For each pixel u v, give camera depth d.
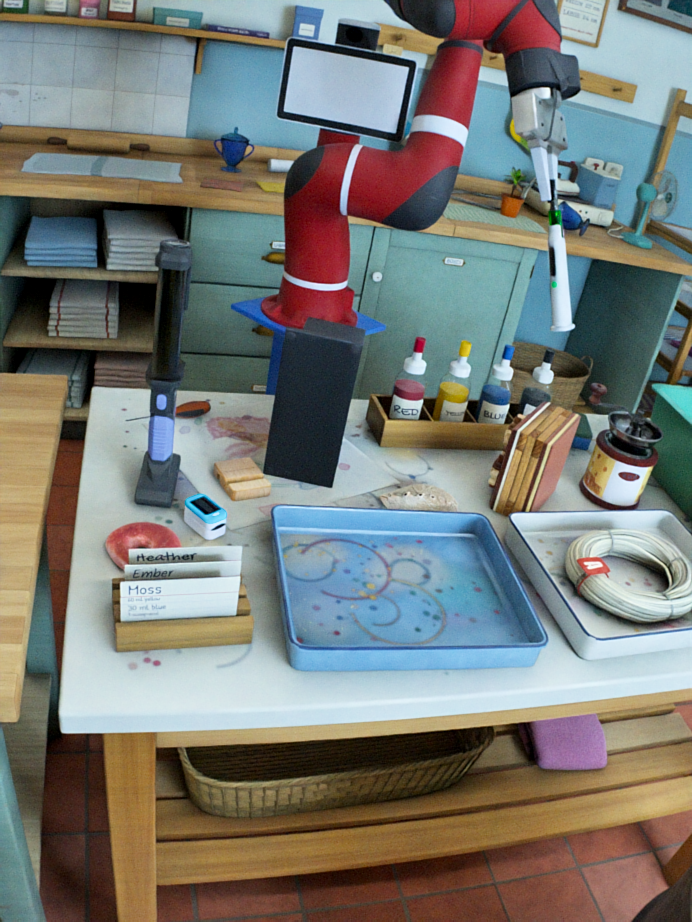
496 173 3.041
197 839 1.470
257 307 1.631
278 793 1.204
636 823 1.676
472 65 1.326
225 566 0.830
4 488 0.966
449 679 0.860
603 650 0.920
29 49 2.372
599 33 2.773
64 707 0.724
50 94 2.477
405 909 1.419
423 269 2.513
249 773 1.322
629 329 3.092
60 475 2.427
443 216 2.513
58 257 2.275
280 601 0.910
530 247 2.531
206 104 2.643
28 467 1.015
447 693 0.841
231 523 1.029
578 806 1.383
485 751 1.468
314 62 1.362
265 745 1.385
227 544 0.991
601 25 2.756
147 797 0.884
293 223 1.481
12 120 2.492
